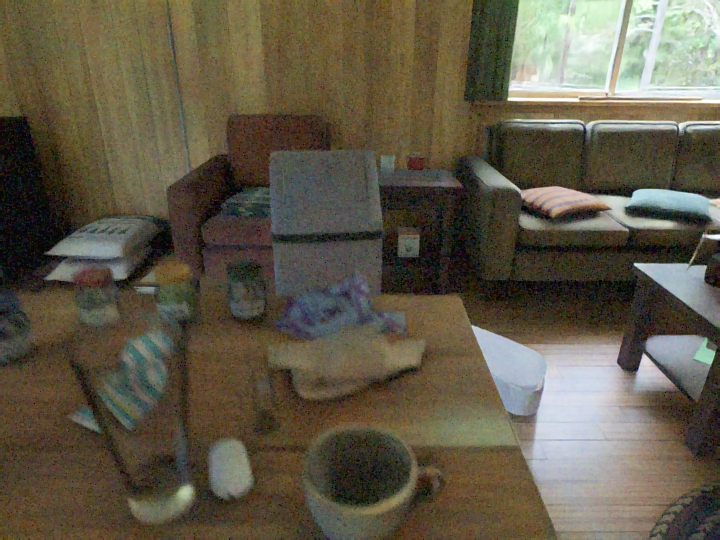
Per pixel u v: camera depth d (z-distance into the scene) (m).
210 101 2.858
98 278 0.715
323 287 1.586
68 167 3.005
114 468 0.494
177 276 0.728
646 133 2.669
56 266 2.788
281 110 2.881
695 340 1.873
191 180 2.257
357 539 0.389
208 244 2.338
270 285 2.611
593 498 1.359
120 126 2.910
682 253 2.320
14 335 0.649
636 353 1.889
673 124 2.685
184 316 0.751
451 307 0.823
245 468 0.466
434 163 3.015
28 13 2.667
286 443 0.529
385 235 3.187
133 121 2.900
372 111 2.888
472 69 2.701
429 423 0.560
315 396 0.595
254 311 0.758
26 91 2.828
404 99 2.863
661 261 2.333
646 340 1.866
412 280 2.690
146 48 2.742
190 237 2.245
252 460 0.505
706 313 1.466
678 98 2.818
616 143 2.675
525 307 2.410
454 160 3.008
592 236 2.247
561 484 1.403
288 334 0.738
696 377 1.652
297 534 0.428
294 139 2.625
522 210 2.455
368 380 0.624
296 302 0.793
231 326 0.758
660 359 1.750
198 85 2.823
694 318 1.486
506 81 2.747
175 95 2.843
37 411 0.572
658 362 1.733
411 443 0.531
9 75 2.792
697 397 1.554
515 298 2.501
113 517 0.441
